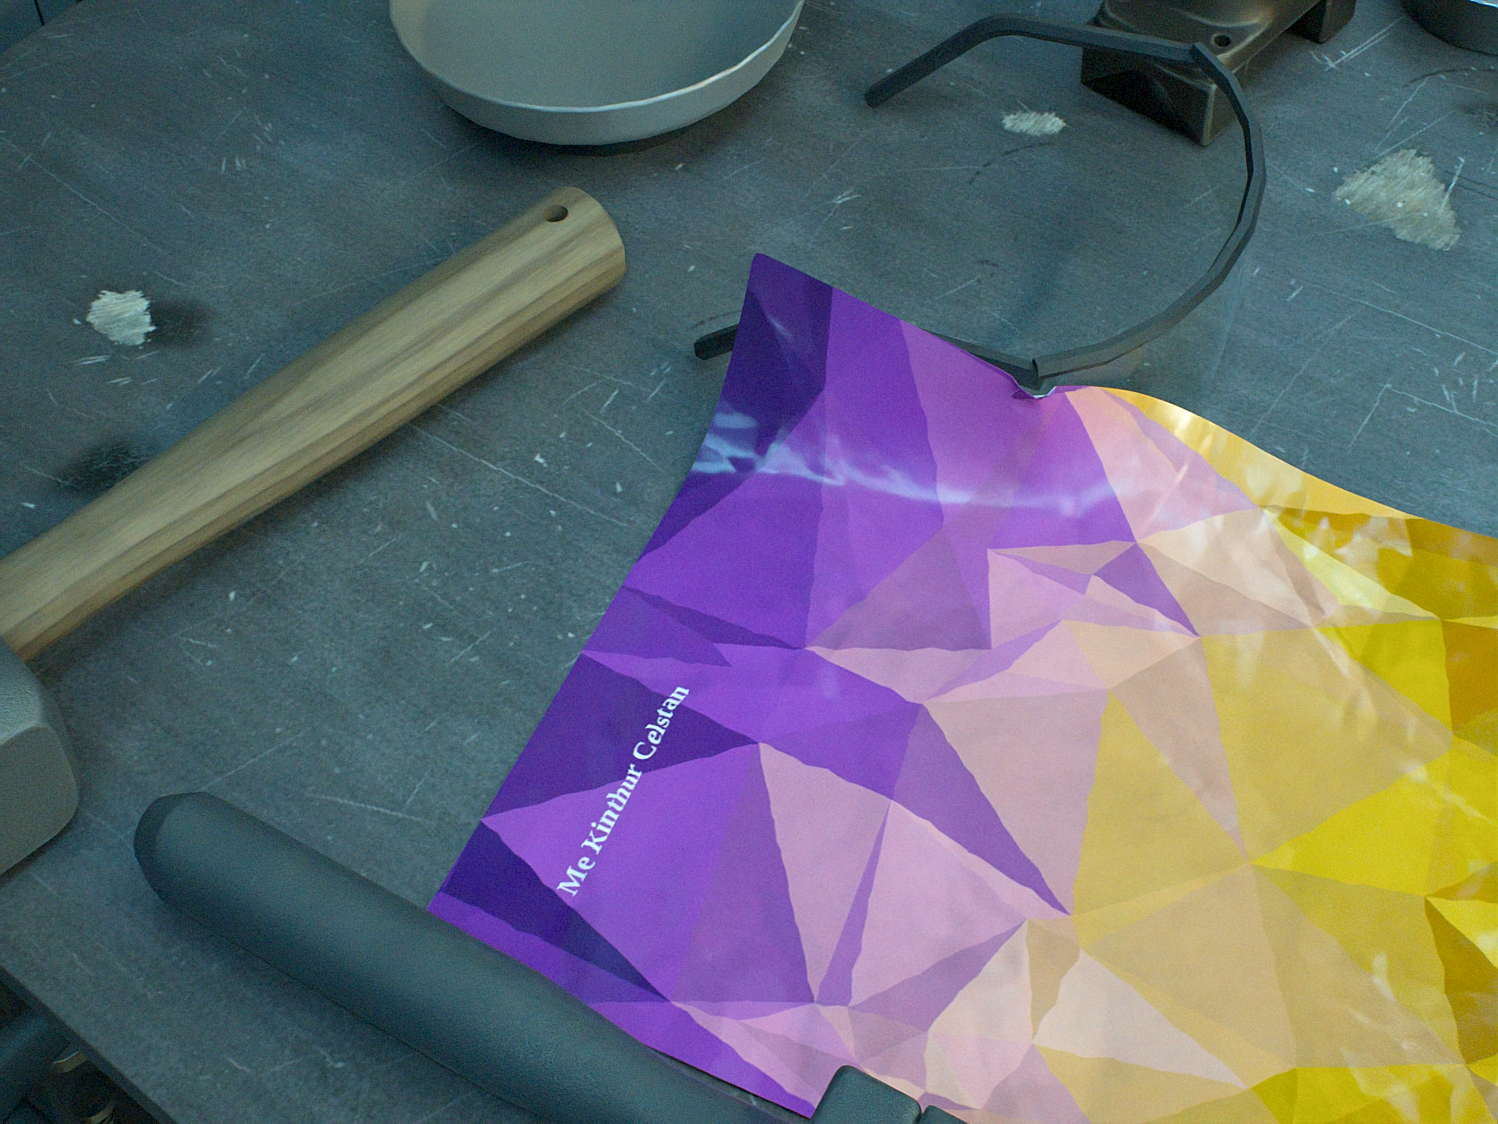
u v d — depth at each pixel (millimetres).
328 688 500
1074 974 432
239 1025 436
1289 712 477
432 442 560
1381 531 515
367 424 538
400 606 518
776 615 508
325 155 657
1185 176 623
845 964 437
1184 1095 412
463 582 522
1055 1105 412
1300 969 430
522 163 648
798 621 506
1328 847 451
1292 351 566
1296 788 462
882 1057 421
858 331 524
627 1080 391
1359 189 614
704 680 494
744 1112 385
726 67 653
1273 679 485
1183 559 512
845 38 687
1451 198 609
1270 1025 421
